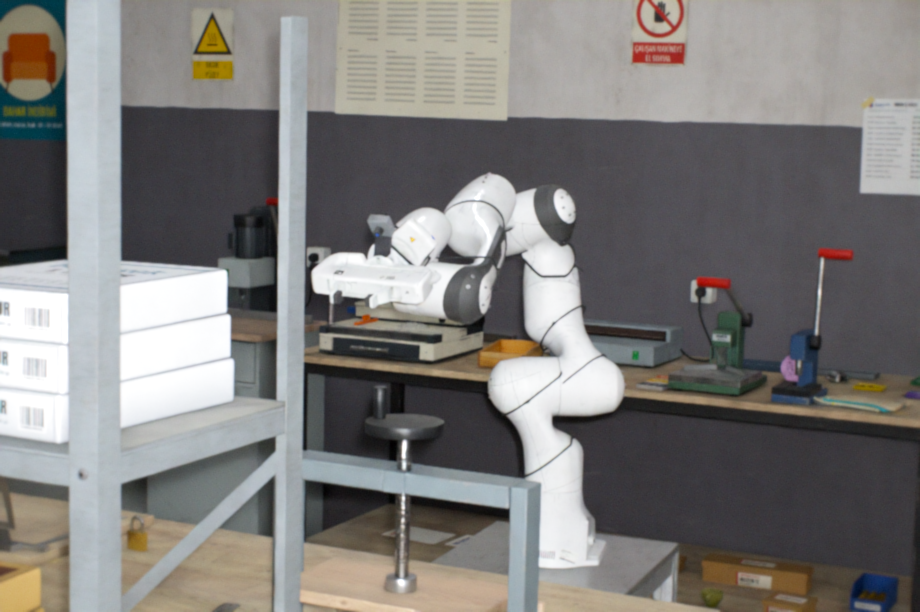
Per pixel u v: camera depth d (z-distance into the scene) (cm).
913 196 522.9
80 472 163.8
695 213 555.3
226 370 194.0
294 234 192.2
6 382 171.8
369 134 608.0
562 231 313.9
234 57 630.8
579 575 306.6
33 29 672.4
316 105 616.8
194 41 638.0
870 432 459.7
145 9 647.0
